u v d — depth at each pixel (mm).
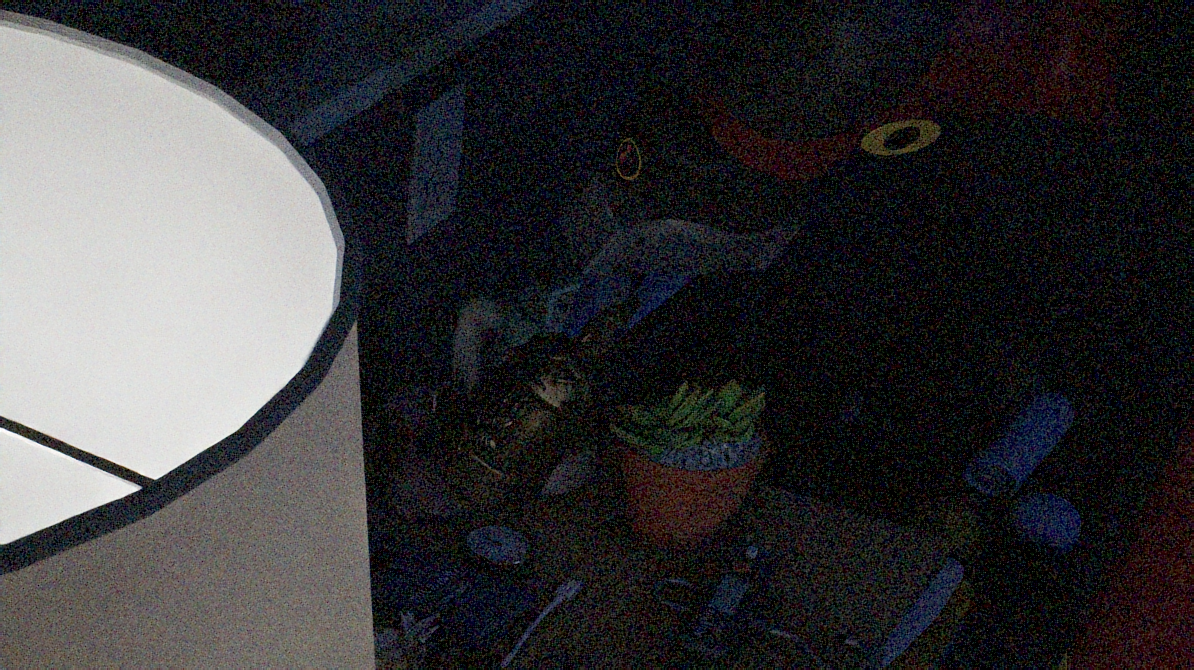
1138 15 1435
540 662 1859
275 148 679
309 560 592
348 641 627
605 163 2430
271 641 581
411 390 2004
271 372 724
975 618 2405
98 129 733
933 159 3342
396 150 2063
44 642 523
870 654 1891
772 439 2639
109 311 766
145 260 747
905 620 2281
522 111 2241
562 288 1947
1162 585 1206
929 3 1417
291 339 706
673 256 1557
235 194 706
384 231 2088
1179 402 3360
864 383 2748
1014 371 3029
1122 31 1443
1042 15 1467
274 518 572
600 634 1893
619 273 1553
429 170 2111
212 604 557
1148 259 3297
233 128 695
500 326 2043
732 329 2875
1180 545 1195
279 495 572
